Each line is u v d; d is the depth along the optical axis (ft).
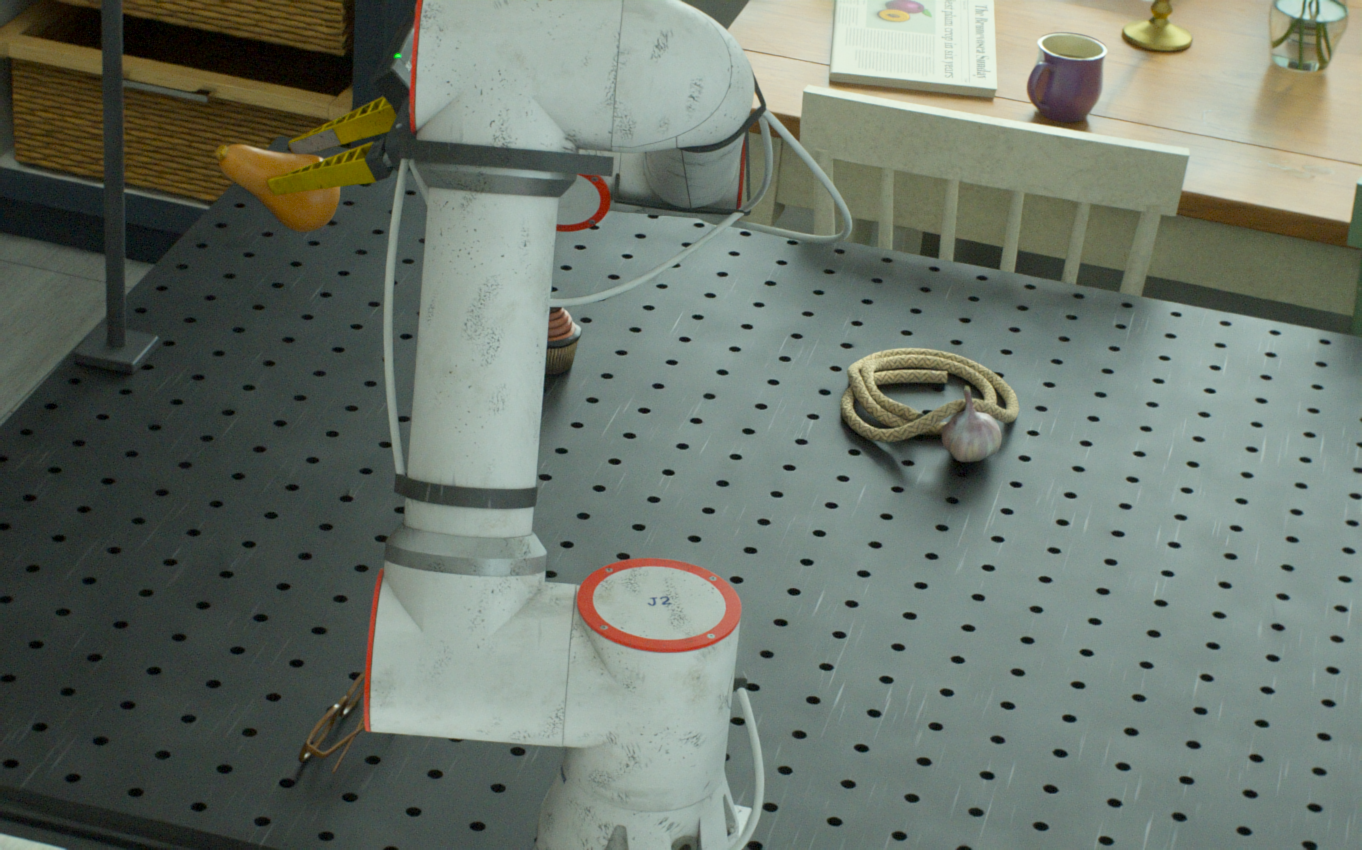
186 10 14.550
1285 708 8.179
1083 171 10.509
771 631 8.302
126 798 7.428
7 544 8.370
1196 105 11.946
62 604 8.137
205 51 16.476
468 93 6.812
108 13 8.755
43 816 7.497
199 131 14.847
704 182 7.737
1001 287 10.240
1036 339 9.931
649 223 10.448
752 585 8.496
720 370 9.580
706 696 6.981
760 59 11.993
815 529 8.784
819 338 9.814
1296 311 15.664
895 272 10.274
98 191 15.097
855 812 7.618
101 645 7.985
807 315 9.981
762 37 12.192
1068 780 7.811
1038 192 10.587
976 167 10.582
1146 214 10.579
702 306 9.942
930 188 11.693
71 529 8.462
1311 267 11.404
